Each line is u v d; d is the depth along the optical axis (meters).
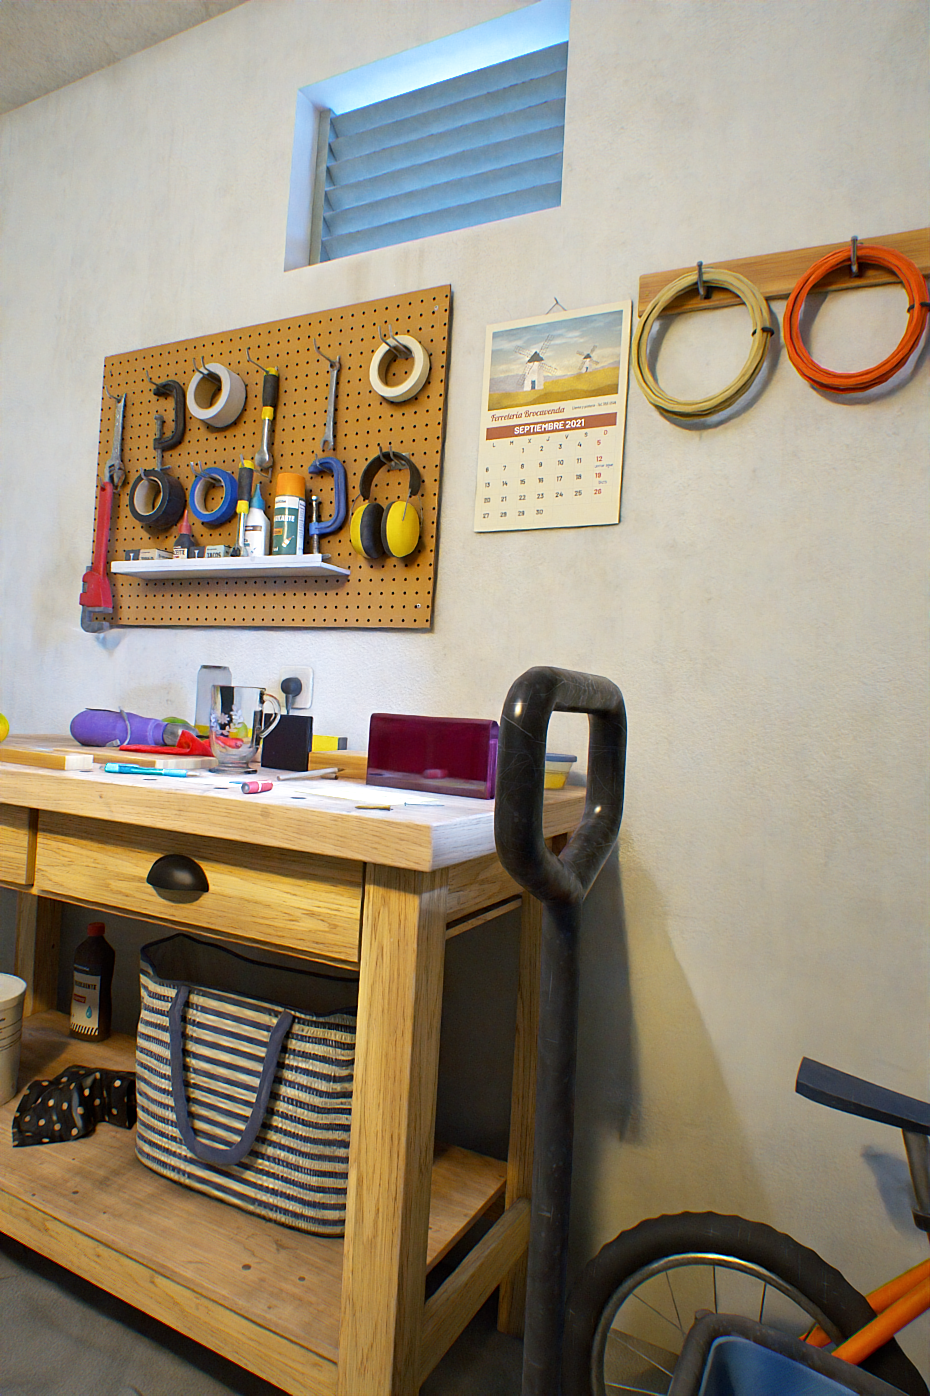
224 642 1.827
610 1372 1.277
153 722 1.634
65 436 2.098
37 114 2.216
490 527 1.523
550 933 0.469
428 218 1.725
